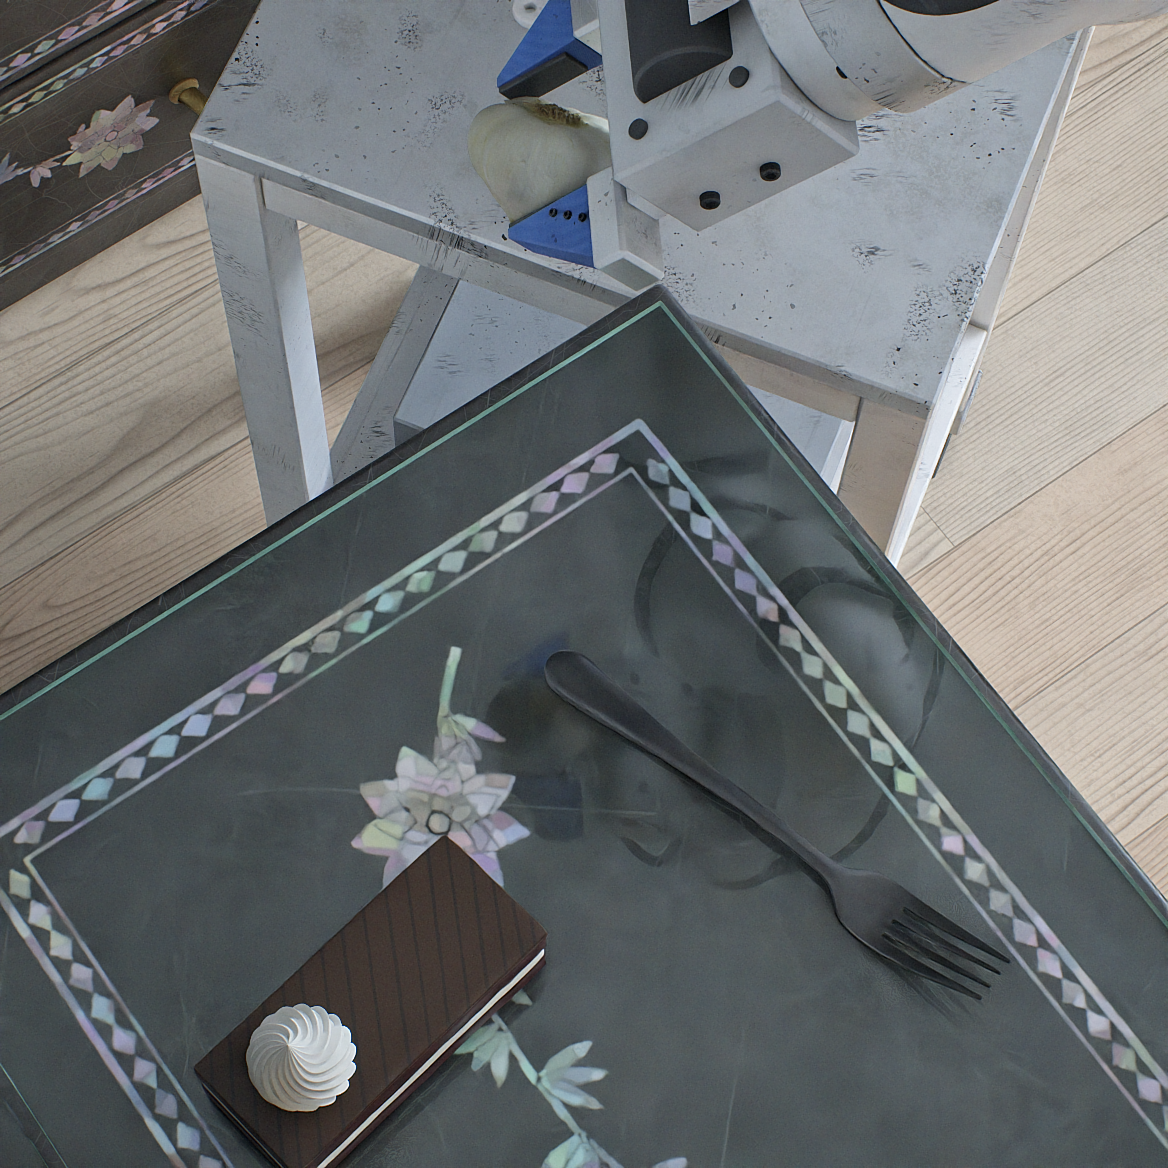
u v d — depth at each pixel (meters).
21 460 1.868
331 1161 0.974
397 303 1.920
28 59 1.623
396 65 1.210
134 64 1.694
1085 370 1.913
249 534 1.852
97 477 1.865
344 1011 0.966
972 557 1.858
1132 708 1.820
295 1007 0.958
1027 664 1.830
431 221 1.182
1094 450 1.890
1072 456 1.888
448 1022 0.966
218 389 1.892
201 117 1.198
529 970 1.002
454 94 1.205
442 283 1.678
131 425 1.880
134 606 1.830
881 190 1.192
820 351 1.162
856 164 1.197
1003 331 1.923
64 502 1.857
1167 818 1.791
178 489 1.863
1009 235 1.591
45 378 1.892
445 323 1.554
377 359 1.675
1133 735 1.812
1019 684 1.824
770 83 0.767
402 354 1.659
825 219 1.186
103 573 1.839
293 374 1.388
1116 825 1.789
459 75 1.209
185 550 1.846
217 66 1.753
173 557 1.844
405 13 1.220
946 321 1.169
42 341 1.903
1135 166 1.976
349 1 1.222
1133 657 1.833
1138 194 1.967
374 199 1.185
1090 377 1.911
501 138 0.829
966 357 1.684
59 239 1.801
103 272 1.924
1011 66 1.217
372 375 1.670
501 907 0.981
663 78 0.785
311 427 1.463
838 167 1.196
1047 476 1.882
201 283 1.923
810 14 0.753
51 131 1.697
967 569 1.854
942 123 1.205
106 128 1.730
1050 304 1.932
